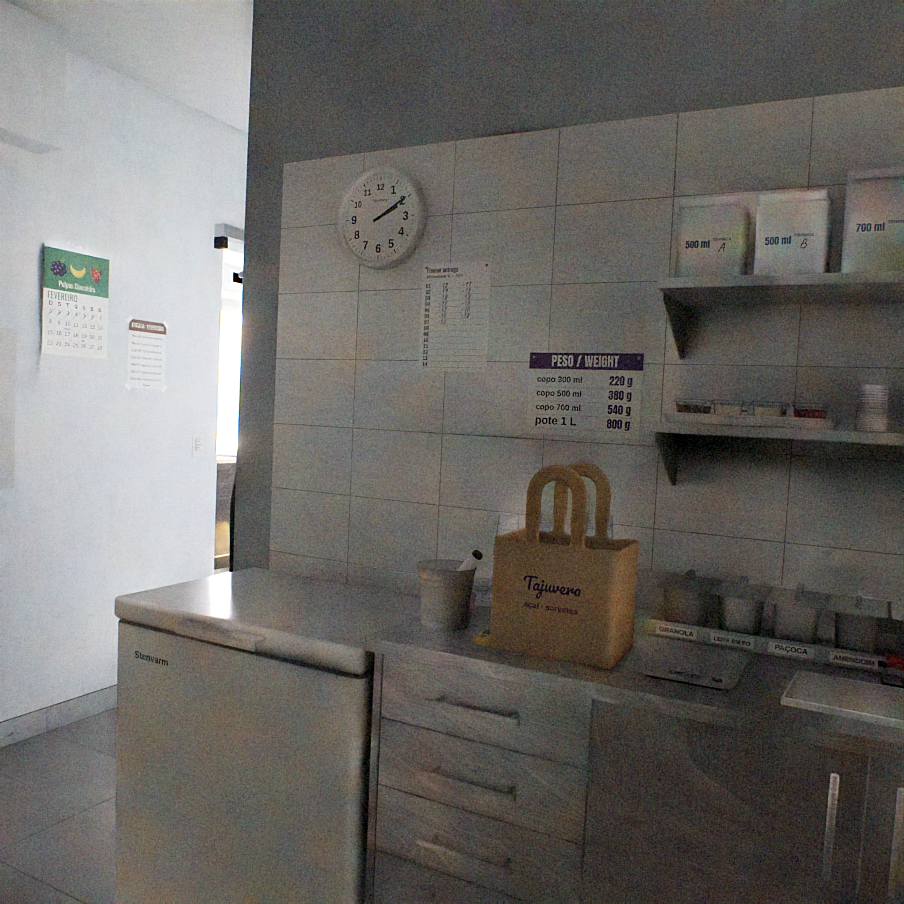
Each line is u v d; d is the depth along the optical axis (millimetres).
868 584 1760
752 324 1859
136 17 2823
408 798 1649
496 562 1585
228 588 2174
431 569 1697
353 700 1696
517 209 2125
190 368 3794
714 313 1898
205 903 1916
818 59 1776
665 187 1942
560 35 2056
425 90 2246
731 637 1660
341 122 2381
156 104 3508
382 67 2309
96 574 3406
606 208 2012
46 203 3084
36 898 2150
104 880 2252
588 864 1470
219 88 3449
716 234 1694
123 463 3492
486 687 1558
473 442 2204
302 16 2438
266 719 1808
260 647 1805
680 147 1923
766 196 1646
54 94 2917
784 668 1545
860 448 1760
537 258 2102
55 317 3142
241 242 3978
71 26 2908
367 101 2336
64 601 3277
